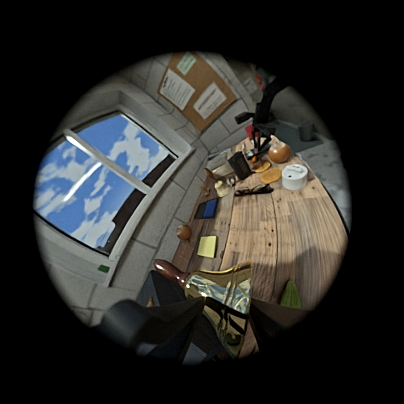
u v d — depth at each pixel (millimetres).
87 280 145
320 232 69
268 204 190
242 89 247
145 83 294
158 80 280
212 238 274
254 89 961
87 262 209
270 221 166
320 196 84
